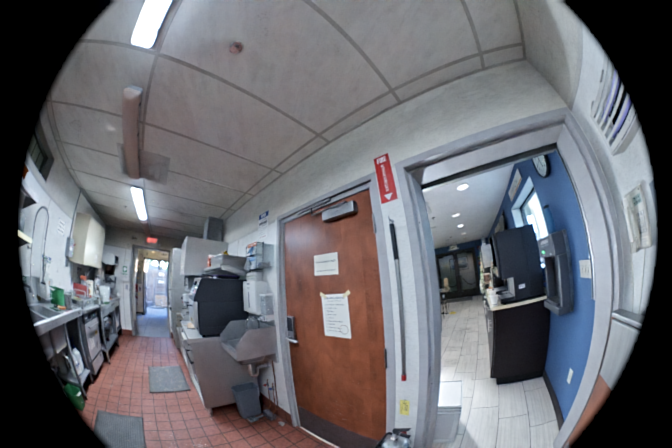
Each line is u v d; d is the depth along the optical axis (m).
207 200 2.080
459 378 1.546
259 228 1.894
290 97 0.948
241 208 2.386
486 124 0.675
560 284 0.694
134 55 0.298
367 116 1.144
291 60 0.712
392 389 0.744
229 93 0.826
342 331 1.067
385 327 0.890
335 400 0.977
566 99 0.309
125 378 0.806
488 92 0.656
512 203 2.097
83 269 1.135
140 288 4.191
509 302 1.370
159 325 3.519
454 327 3.547
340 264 1.174
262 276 1.661
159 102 0.682
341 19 0.514
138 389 0.792
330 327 1.131
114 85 0.358
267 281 1.637
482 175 1.889
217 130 1.082
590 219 0.363
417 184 1.063
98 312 1.006
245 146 1.308
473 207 3.008
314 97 0.970
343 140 1.305
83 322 0.551
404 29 0.543
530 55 0.378
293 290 1.429
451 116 0.803
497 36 0.408
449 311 5.194
